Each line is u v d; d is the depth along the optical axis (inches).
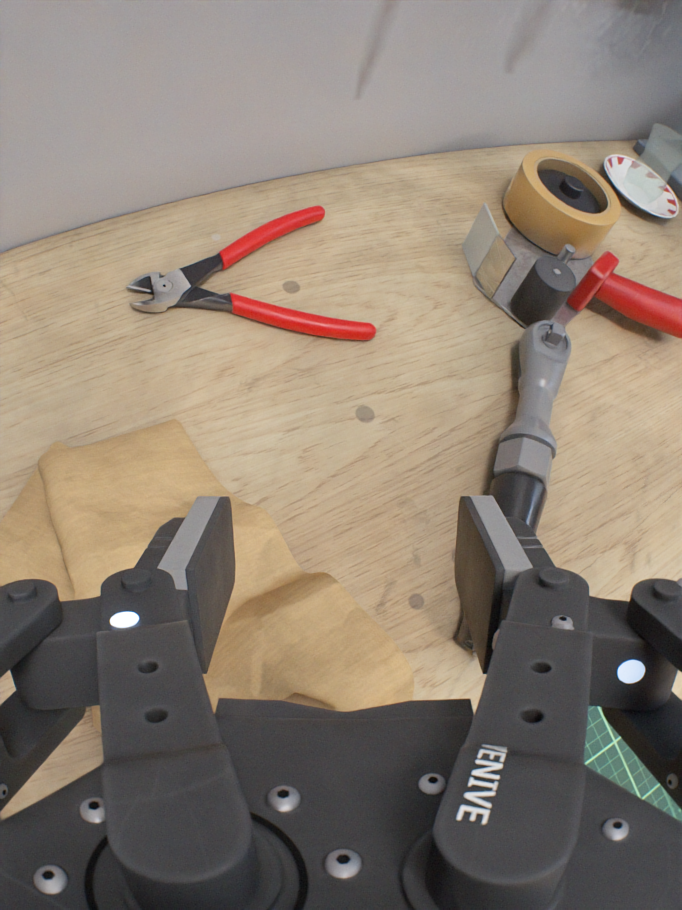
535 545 4.75
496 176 23.22
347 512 15.67
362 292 18.95
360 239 19.99
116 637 2.97
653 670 3.45
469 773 1.98
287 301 18.25
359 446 16.56
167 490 13.94
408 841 2.04
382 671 11.54
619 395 19.24
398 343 18.32
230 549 5.53
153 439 14.89
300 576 13.36
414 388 17.71
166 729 2.35
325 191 20.77
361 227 20.26
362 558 15.20
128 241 18.24
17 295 16.68
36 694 3.64
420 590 15.11
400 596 14.95
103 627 3.39
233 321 17.58
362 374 17.59
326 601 12.25
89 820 2.08
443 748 2.54
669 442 18.84
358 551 15.27
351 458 16.36
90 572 11.43
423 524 15.91
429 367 18.15
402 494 16.17
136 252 18.10
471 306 19.59
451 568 15.51
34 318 16.45
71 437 15.14
